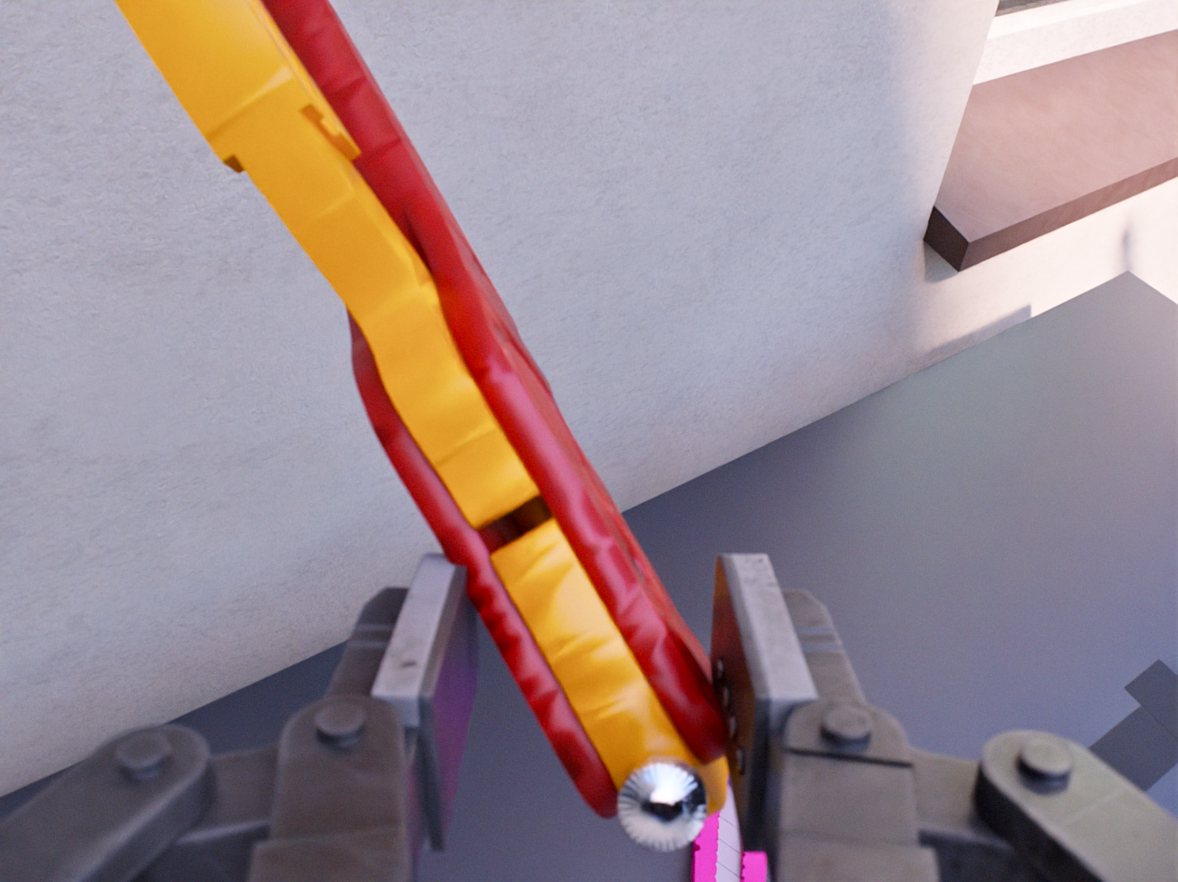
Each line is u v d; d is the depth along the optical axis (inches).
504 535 5.72
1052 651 20.01
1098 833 3.13
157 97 14.12
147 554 19.90
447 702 4.43
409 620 4.58
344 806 3.30
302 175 4.80
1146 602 20.98
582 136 19.31
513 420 5.08
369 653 4.58
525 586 5.01
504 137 18.26
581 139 19.34
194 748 3.58
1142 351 27.29
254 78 4.60
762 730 4.05
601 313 23.15
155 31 4.49
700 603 20.58
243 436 19.37
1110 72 34.76
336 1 14.73
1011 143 30.93
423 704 4.02
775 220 24.60
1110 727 18.76
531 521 6.24
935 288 31.81
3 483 16.80
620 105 19.33
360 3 14.97
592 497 5.22
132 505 18.85
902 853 2.84
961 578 21.30
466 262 5.99
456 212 18.78
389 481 22.76
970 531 22.27
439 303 5.54
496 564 5.04
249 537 21.31
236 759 3.82
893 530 22.20
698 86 20.16
